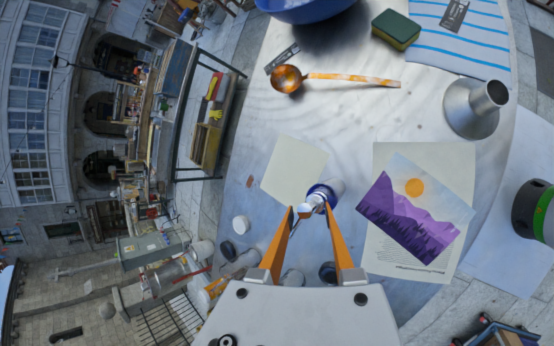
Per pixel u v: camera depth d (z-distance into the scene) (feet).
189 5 6.270
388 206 0.803
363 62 0.846
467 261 0.590
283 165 1.266
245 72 5.421
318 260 1.087
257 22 5.027
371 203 0.868
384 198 0.820
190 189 8.307
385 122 0.806
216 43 6.861
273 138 1.324
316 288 0.183
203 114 7.456
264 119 1.380
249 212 1.523
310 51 1.075
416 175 0.703
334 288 0.175
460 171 0.537
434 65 0.566
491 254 0.459
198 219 7.868
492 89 0.298
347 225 0.965
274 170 1.321
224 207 1.778
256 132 1.441
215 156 5.538
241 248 1.627
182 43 3.034
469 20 0.322
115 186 22.105
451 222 0.558
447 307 1.662
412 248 0.694
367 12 0.756
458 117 0.498
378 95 0.816
